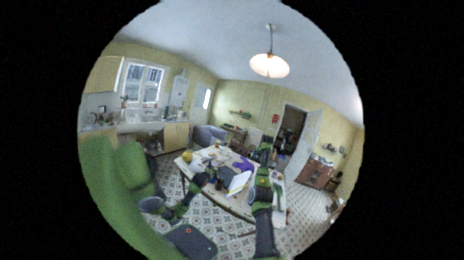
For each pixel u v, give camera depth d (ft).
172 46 2.958
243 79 7.802
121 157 0.246
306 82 3.100
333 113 2.718
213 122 10.952
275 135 6.948
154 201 0.409
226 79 9.034
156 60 3.342
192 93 7.600
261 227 0.401
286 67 1.223
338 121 2.329
